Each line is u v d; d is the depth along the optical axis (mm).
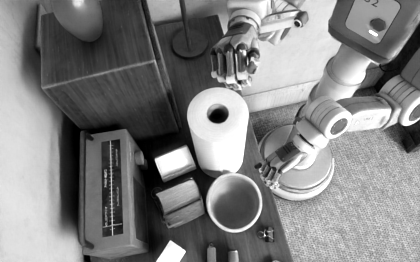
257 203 700
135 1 624
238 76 345
